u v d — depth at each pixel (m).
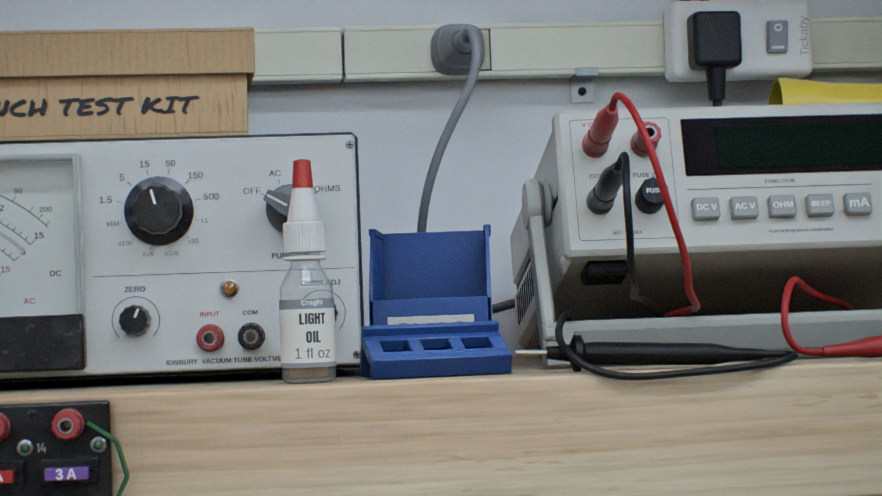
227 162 0.897
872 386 0.856
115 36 0.898
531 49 1.134
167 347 0.891
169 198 0.875
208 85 0.908
